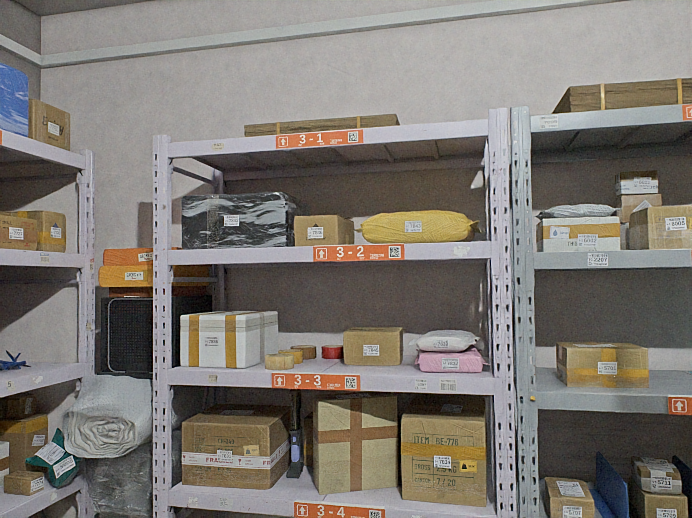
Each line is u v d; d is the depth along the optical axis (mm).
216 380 1983
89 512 2238
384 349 2054
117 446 2019
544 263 1745
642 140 2106
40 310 2353
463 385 1789
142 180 2680
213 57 2615
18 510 1888
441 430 1871
